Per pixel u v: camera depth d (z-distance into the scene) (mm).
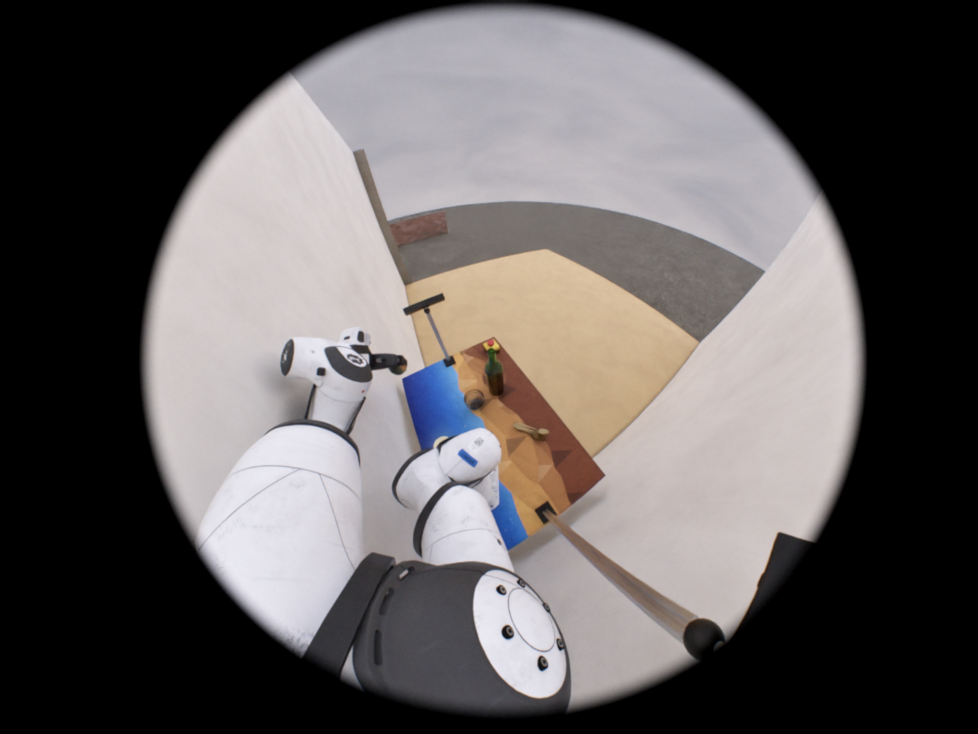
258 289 206
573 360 2064
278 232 267
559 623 146
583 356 2096
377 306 1069
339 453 111
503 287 3187
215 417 95
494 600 51
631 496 421
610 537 307
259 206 194
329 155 648
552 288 3130
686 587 96
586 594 183
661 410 1054
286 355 203
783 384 203
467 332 2434
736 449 228
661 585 122
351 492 97
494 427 719
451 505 197
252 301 190
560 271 3613
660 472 419
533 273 3547
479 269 3768
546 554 390
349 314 623
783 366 232
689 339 2239
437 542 147
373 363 413
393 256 2963
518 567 386
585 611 149
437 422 736
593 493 649
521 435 693
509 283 3281
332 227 622
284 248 291
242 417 133
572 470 594
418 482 257
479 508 204
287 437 86
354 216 1055
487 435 353
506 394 815
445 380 873
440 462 305
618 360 2036
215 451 82
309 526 53
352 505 90
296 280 332
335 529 65
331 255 572
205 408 85
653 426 894
